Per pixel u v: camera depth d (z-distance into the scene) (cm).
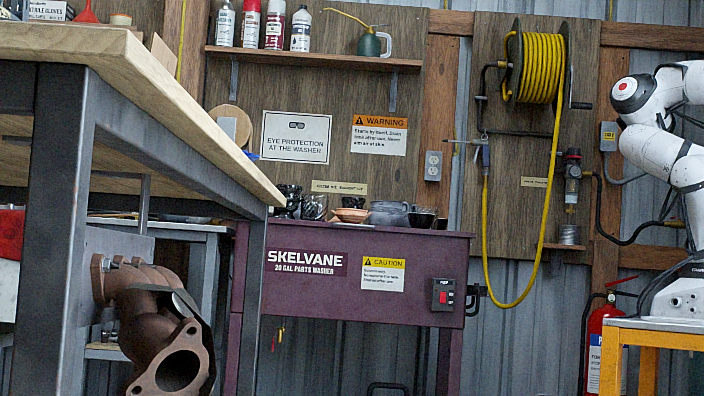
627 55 408.1
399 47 407.2
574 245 390.5
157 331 117.5
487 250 401.5
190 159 114.4
